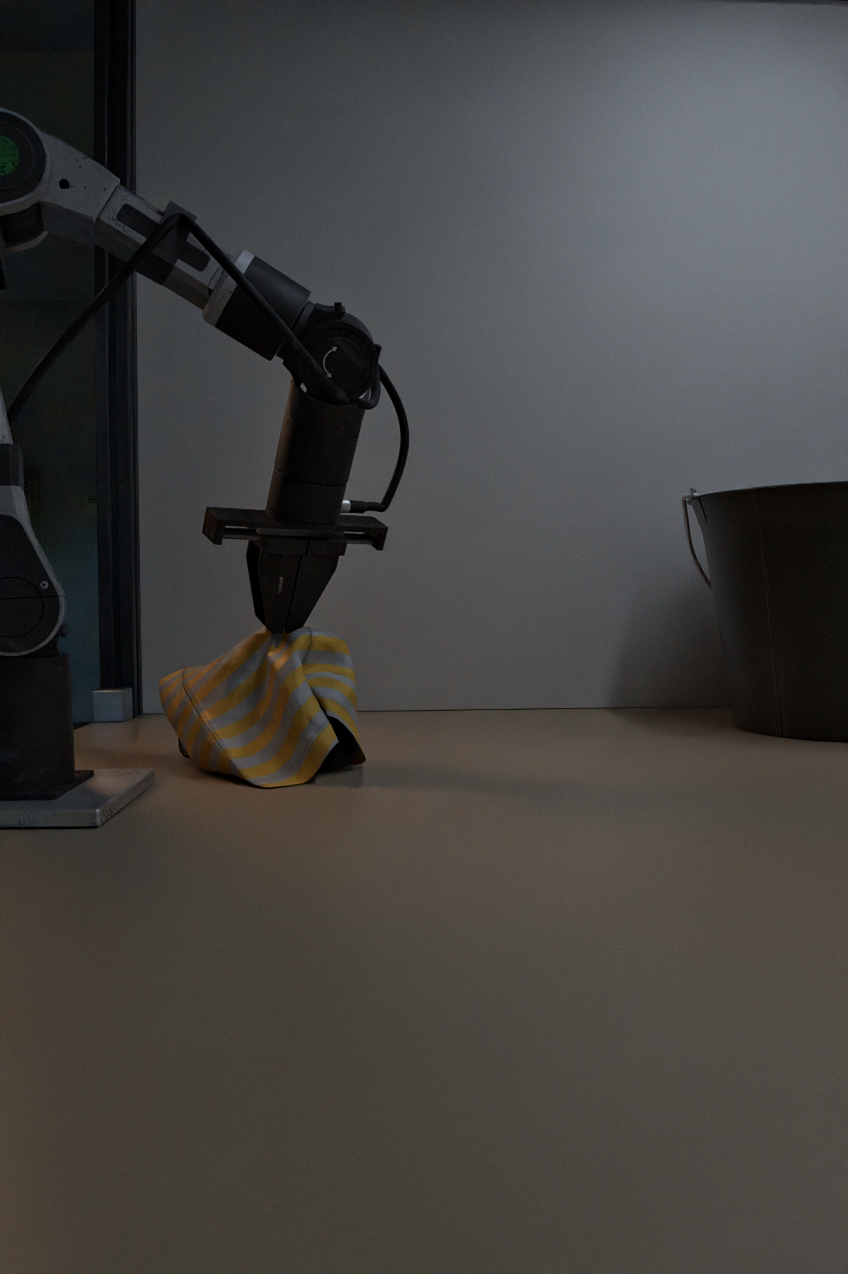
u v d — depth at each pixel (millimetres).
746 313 1213
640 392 1212
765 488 913
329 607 1207
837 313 1217
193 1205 226
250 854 544
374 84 1187
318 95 1185
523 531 1212
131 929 420
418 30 1187
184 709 813
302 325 704
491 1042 311
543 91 1195
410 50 1187
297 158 1187
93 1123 263
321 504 753
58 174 645
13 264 4066
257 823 618
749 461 1220
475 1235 215
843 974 361
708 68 1201
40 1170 240
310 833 591
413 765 826
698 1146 249
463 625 1214
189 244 679
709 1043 308
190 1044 311
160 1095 278
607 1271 202
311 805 671
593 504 1214
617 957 384
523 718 1131
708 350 1213
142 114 1178
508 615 1215
